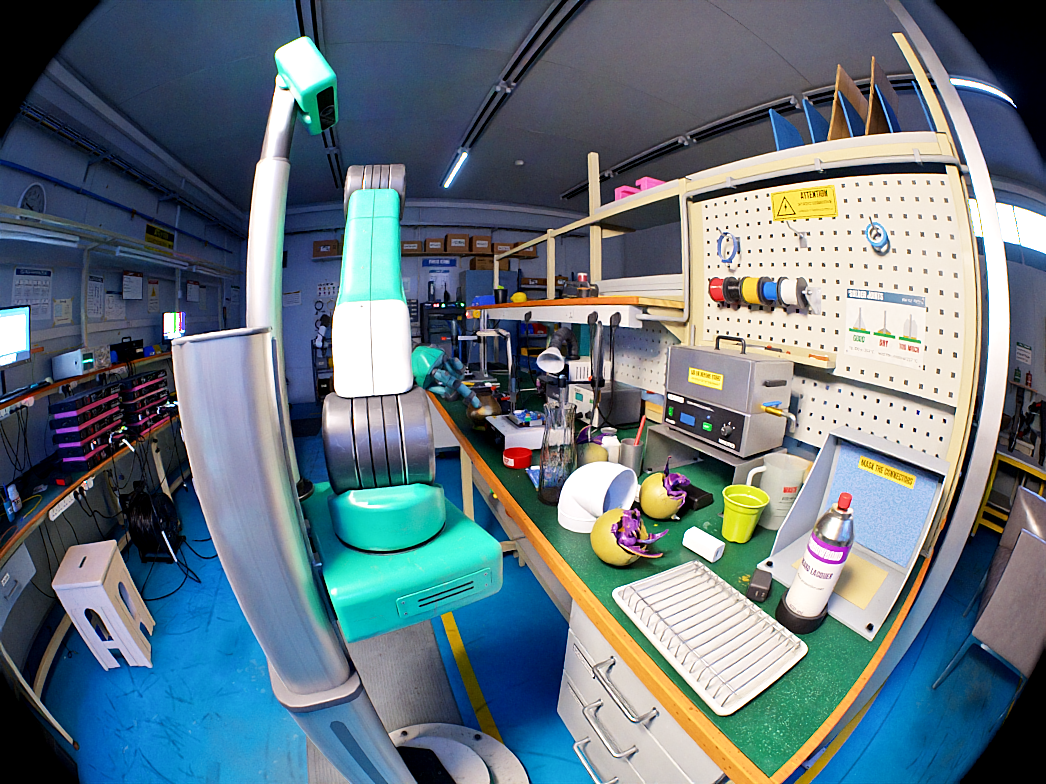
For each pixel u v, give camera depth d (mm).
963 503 314
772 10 766
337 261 4842
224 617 1110
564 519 686
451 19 1313
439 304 5015
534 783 662
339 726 311
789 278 726
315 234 4618
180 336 2391
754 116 1950
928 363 404
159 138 1469
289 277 4629
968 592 677
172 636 878
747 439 648
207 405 222
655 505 665
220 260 3545
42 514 428
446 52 1662
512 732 851
